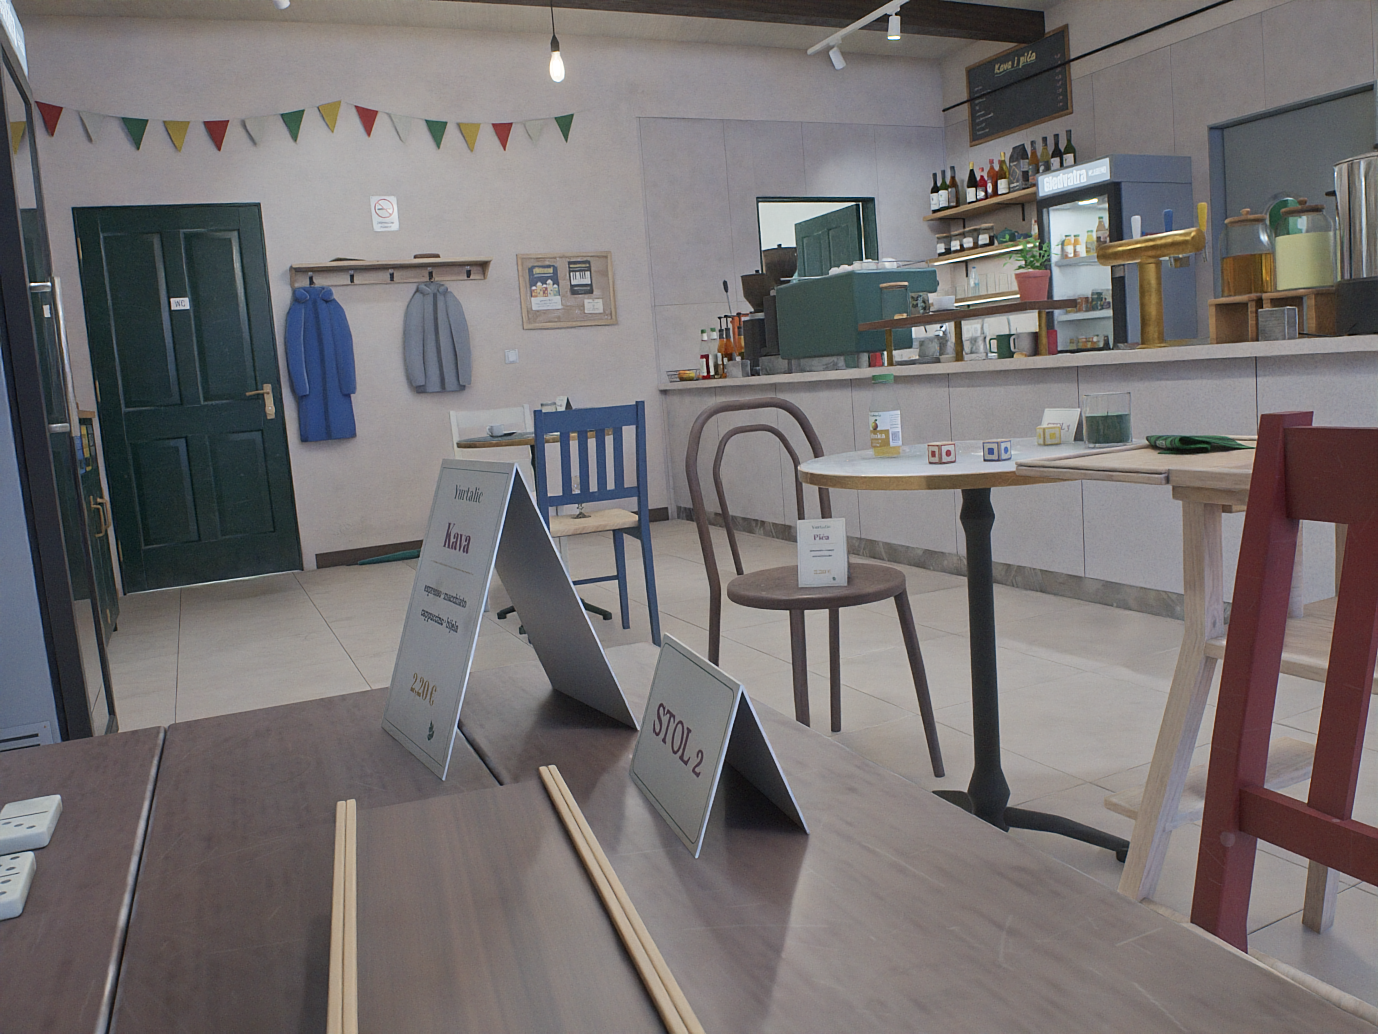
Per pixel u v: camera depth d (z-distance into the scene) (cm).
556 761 50.3
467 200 645.6
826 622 395.1
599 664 53.9
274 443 610.7
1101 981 29.0
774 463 589.6
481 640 410.7
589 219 678.8
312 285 610.4
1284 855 188.0
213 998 31.6
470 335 653.1
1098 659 319.2
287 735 57.4
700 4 583.2
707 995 30.1
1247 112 563.8
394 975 24.4
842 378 509.6
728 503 646.5
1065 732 260.6
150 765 54.0
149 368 580.3
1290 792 214.0
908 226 780.4
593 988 23.3
